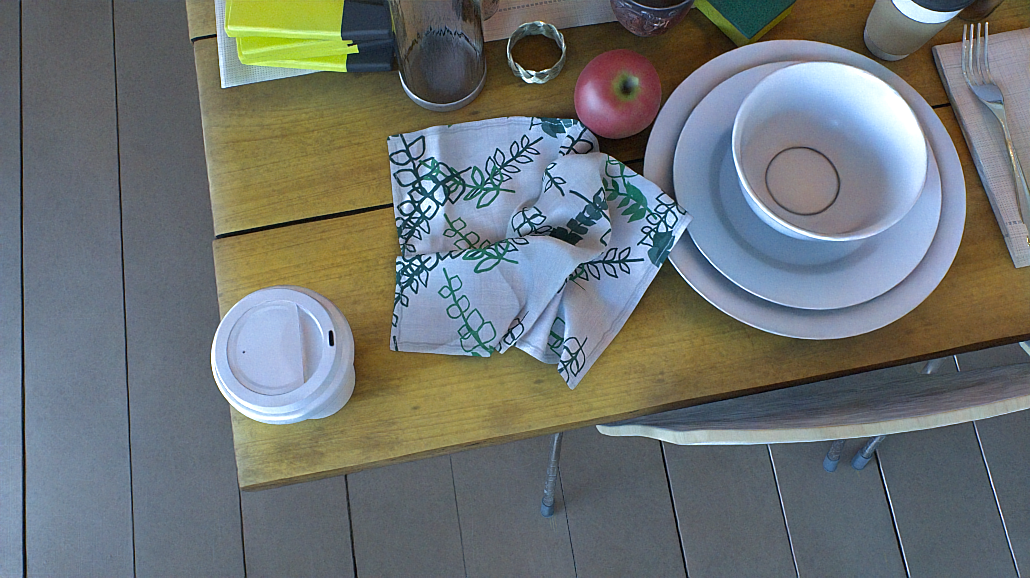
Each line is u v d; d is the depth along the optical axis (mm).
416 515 1384
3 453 1408
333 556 1367
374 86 746
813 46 730
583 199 675
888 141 669
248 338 559
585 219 684
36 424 1421
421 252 698
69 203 1522
